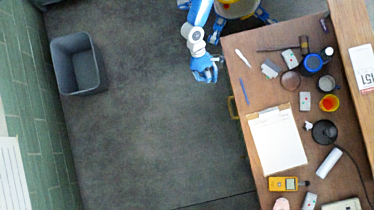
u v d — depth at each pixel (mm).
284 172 2629
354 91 2439
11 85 2824
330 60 2657
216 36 3374
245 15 3326
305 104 2583
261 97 2668
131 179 3586
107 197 3588
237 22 3618
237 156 3545
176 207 3548
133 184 3582
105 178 3599
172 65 3628
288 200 2617
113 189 3589
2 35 2864
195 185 3550
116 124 3624
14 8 3161
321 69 2657
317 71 2491
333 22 2473
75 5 3714
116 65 3657
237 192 3526
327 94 2644
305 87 2655
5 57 2835
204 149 3565
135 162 3593
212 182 3543
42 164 3002
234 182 3532
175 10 3657
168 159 3578
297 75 2637
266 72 2632
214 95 3590
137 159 3593
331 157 2574
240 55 2688
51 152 3205
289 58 2607
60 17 3715
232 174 3538
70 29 3702
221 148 3557
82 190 3604
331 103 2637
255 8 3315
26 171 2743
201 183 3548
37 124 3080
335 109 2512
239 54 2690
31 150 2888
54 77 3640
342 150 2617
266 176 2634
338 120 2630
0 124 2562
